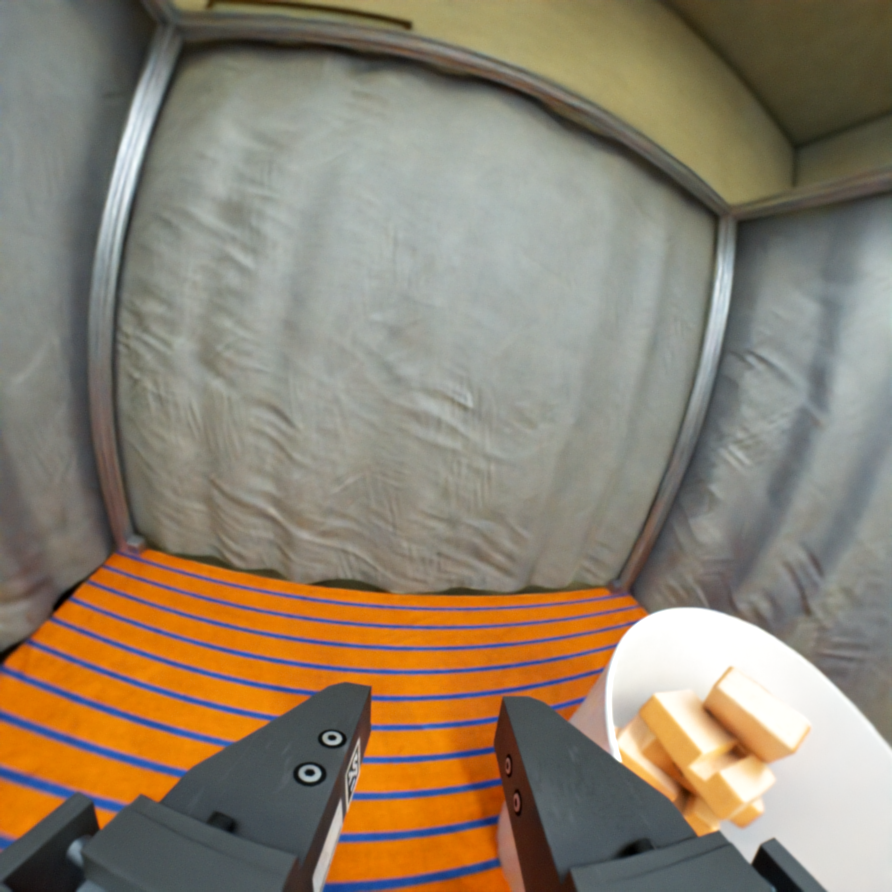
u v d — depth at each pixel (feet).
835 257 0.815
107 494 1.159
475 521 1.856
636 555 2.107
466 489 1.733
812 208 0.865
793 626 0.894
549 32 1.375
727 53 1.448
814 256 0.932
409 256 1.335
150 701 0.666
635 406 1.794
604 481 1.907
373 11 1.120
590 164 1.289
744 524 1.421
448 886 0.410
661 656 0.741
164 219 0.942
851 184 0.579
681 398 1.819
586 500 1.954
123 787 0.369
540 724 0.245
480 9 1.226
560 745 0.208
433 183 1.220
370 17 1.118
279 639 1.247
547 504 1.861
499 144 1.157
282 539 1.607
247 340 1.247
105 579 1.036
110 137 0.611
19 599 0.545
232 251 1.113
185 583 1.311
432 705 1.125
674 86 1.671
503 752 0.244
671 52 1.502
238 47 0.678
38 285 0.575
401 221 1.277
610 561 2.169
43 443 0.743
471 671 1.352
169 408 1.247
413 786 0.739
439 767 0.834
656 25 1.362
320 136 1.011
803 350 1.093
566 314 1.558
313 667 1.164
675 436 1.914
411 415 1.521
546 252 1.442
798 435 1.127
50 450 0.783
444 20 1.244
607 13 1.300
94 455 1.126
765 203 1.064
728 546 1.501
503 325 1.497
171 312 1.105
